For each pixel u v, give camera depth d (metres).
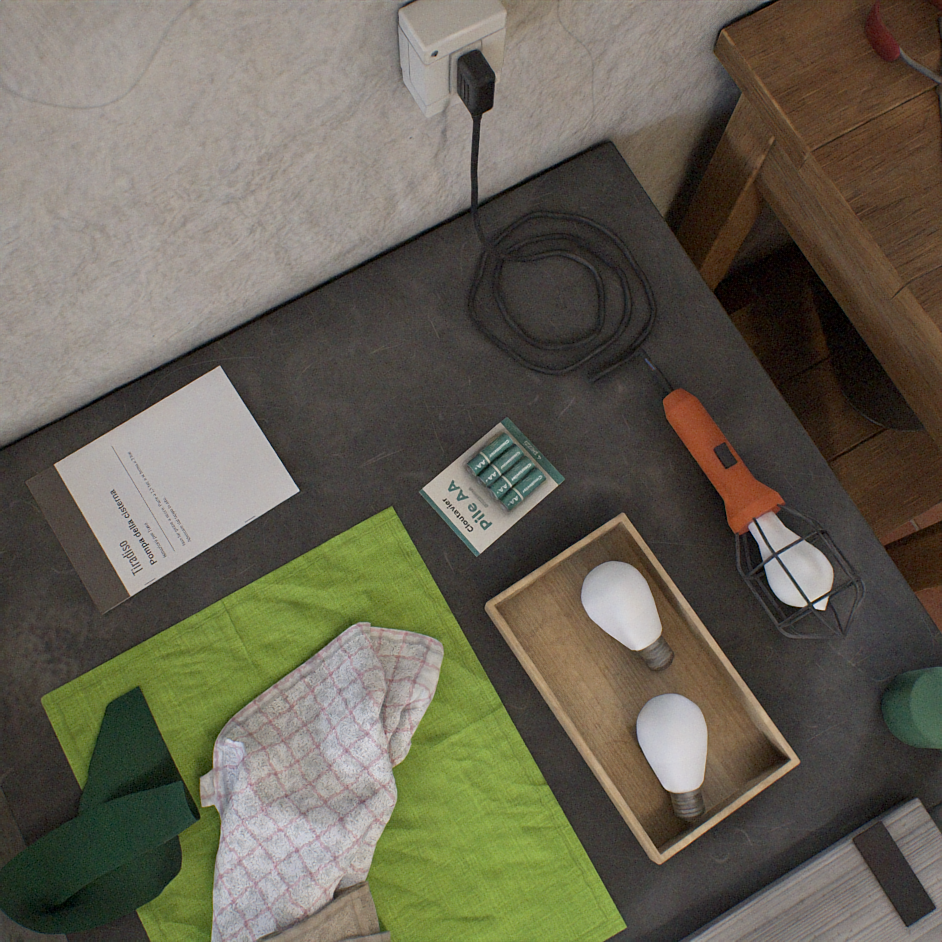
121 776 0.912
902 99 0.966
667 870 0.900
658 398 1.007
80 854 0.885
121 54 0.627
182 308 0.940
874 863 0.881
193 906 0.889
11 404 0.932
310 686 0.928
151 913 0.887
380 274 1.037
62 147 0.672
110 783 0.908
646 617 0.903
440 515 0.975
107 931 0.884
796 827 0.910
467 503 0.978
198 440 0.990
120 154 0.708
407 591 0.957
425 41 0.710
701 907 0.893
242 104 0.728
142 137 0.704
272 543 0.968
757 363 1.017
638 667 0.938
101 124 0.672
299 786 0.888
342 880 0.887
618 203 1.058
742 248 1.729
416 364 1.013
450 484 0.983
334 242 0.980
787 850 0.905
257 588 0.957
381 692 0.894
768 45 0.979
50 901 0.878
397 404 1.003
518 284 1.035
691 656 0.941
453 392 1.007
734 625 0.953
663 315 1.028
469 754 0.922
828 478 0.988
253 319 1.034
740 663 0.945
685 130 1.172
